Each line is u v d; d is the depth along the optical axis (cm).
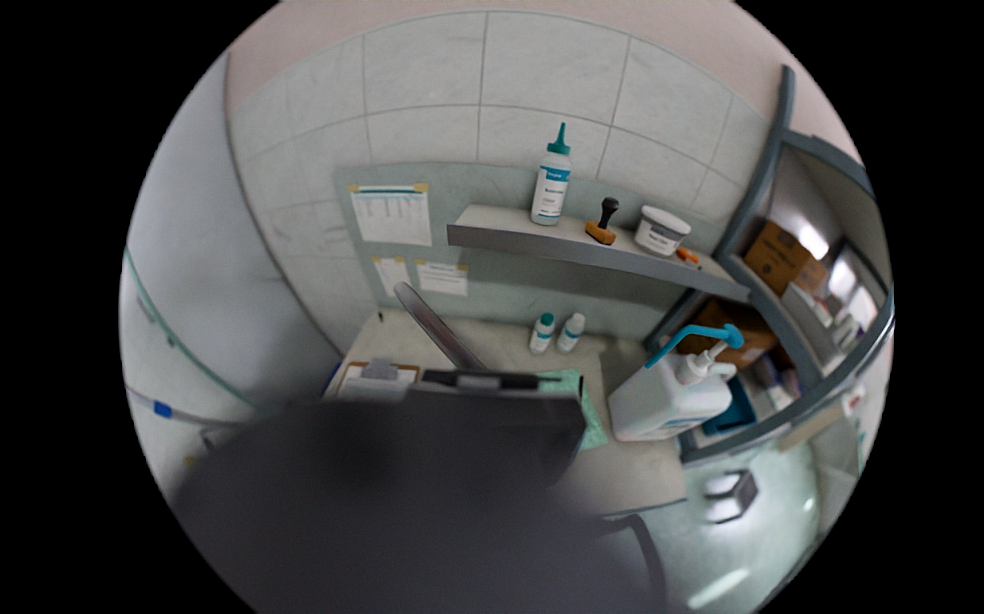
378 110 28.0
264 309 55.3
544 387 53.6
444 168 36.0
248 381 47.4
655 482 36.8
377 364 51.3
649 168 32.3
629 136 28.9
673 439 44.2
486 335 64.7
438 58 21.5
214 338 33.4
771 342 43.5
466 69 23.4
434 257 52.0
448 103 28.1
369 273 57.6
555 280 53.8
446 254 51.1
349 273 60.6
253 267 47.7
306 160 33.4
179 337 18.9
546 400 10.6
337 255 55.3
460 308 65.3
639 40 14.8
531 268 51.9
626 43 16.1
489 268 53.1
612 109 26.0
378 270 56.4
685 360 29.4
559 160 27.4
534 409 9.9
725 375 29.9
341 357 107.0
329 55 16.1
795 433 80.4
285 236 49.8
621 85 22.4
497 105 28.3
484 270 53.7
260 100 16.9
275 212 43.0
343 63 18.7
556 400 10.7
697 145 26.0
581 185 36.1
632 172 33.7
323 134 29.7
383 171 36.2
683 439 42.5
